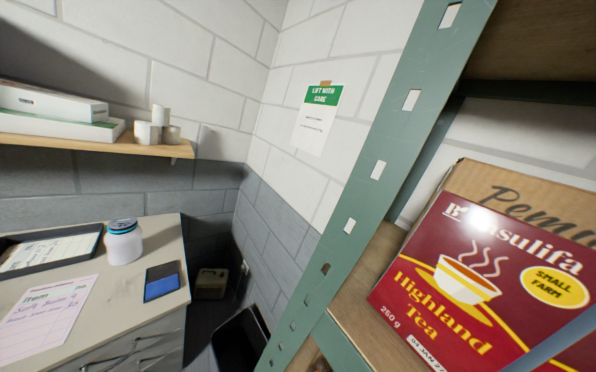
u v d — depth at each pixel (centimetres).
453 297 9.7
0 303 33.3
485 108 26.9
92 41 44.1
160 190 77.0
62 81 43.4
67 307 37.5
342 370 10.9
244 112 90.3
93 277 45.6
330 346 11.9
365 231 10.2
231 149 94.9
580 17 12.9
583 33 13.9
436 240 10.8
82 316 37.2
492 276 8.5
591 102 18.0
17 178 44.5
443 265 10.3
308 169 61.9
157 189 75.8
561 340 7.0
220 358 79.9
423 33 8.0
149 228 70.6
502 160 25.2
